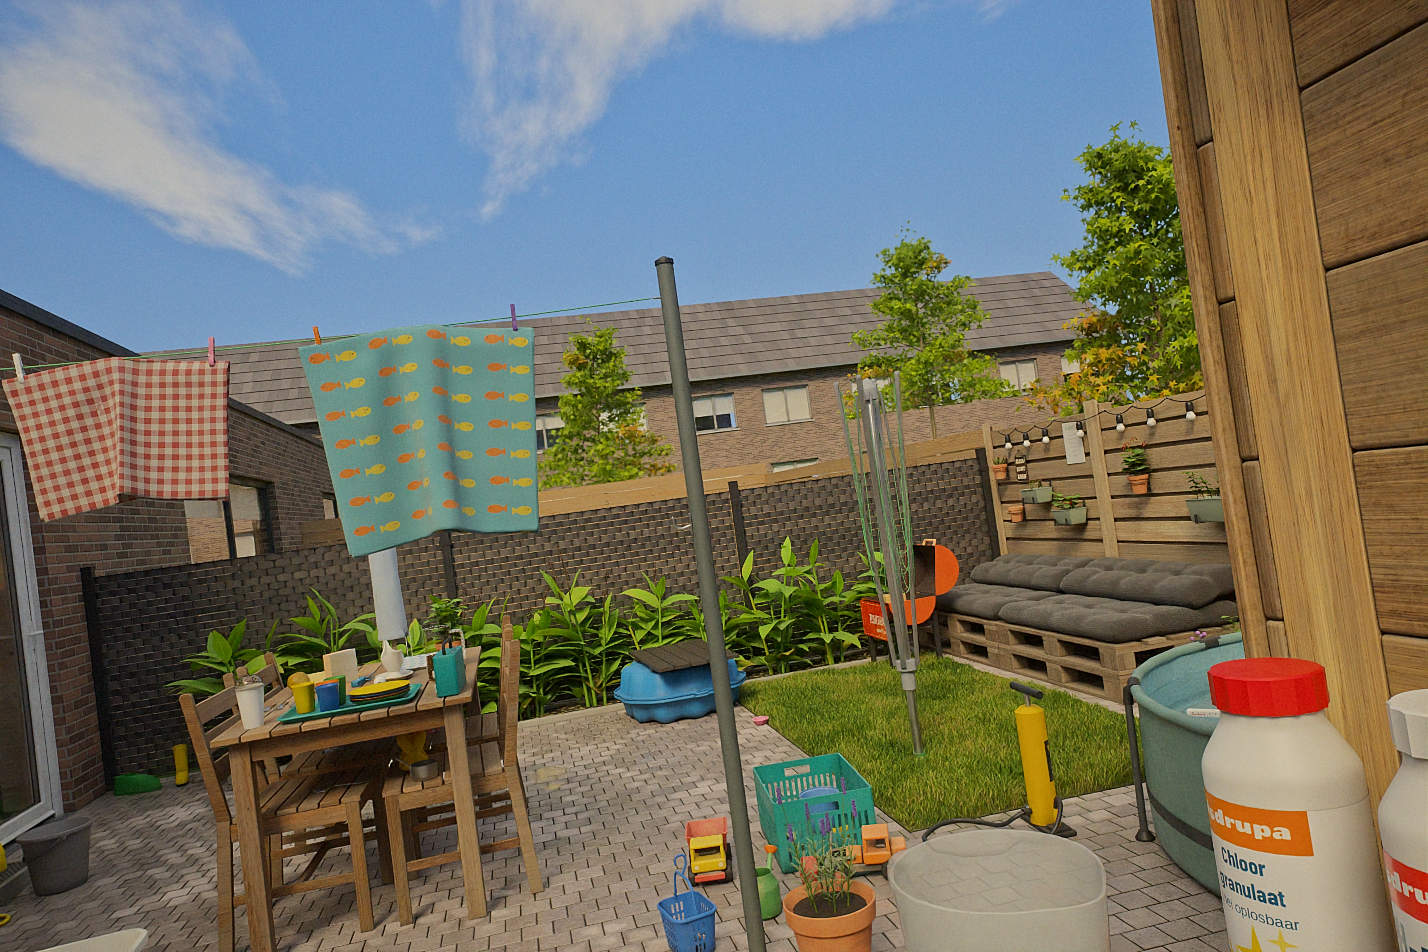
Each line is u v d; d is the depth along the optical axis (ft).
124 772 20.064
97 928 12.122
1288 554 2.402
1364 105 2.059
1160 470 18.321
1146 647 15.884
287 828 10.642
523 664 20.965
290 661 19.624
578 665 22.071
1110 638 15.966
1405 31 1.969
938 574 20.793
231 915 10.503
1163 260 29.227
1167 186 27.755
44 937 12.099
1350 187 2.112
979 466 24.419
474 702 14.689
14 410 7.610
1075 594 19.434
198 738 10.519
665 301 8.699
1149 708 9.423
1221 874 2.139
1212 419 2.534
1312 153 2.193
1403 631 2.128
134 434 7.722
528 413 8.418
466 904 11.106
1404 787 1.725
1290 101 2.234
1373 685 2.219
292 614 20.862
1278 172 2.289
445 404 8.221
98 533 21.099
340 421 8.063
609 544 22.376
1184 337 28.648
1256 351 2.417
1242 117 2.371
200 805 17.597
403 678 12.517
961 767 13.142
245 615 20.681
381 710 10.447
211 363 7.906
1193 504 16.819
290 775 12.551
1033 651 18.284
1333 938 1.968
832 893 8.460
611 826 13.119
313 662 20.366
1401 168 1.997
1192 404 17.045
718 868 10.579
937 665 20.354
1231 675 2.091
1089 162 29.853
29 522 18.625
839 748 15.127
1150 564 18.273
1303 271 2.255
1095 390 28.870
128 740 20.082
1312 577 2.342
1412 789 1.707
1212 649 11.992
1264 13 2.276
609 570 22.347
